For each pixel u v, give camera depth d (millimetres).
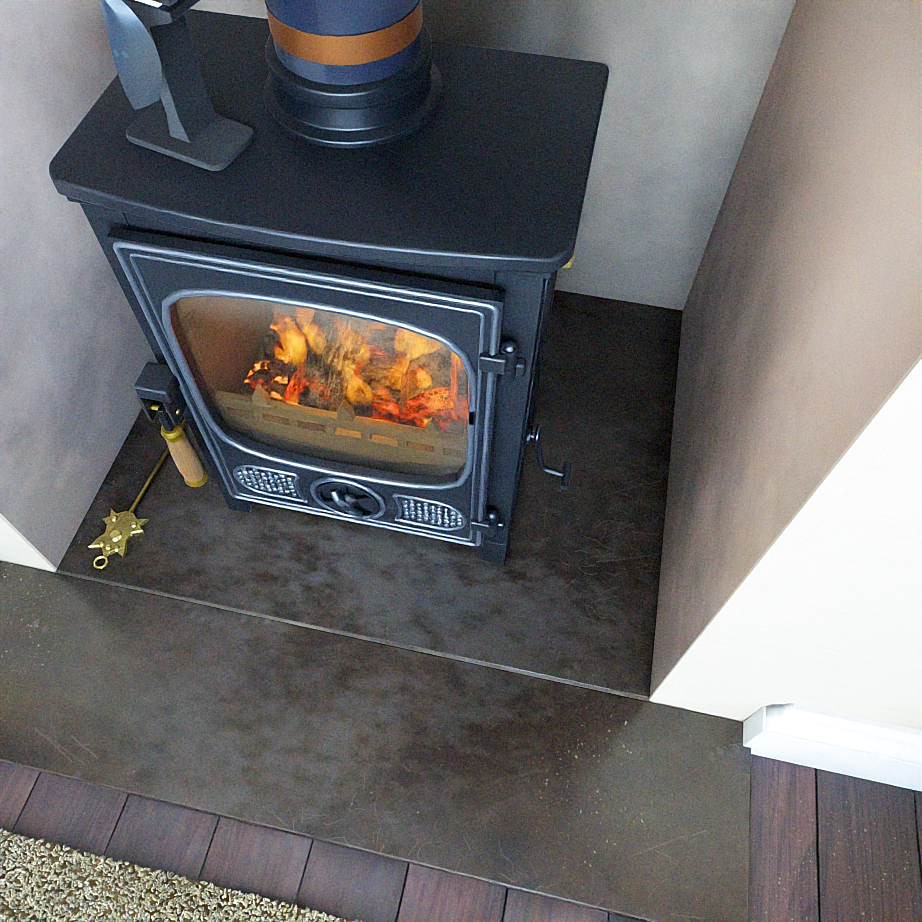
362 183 701
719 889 966
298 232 667
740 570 760
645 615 1154
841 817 1038
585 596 1169
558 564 1196
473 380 788
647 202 1293
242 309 1073
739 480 828
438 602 1162
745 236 1033
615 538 1220
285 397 1036
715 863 982
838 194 677
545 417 1341
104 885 973
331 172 709
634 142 1208
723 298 1102
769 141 996
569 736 1062
